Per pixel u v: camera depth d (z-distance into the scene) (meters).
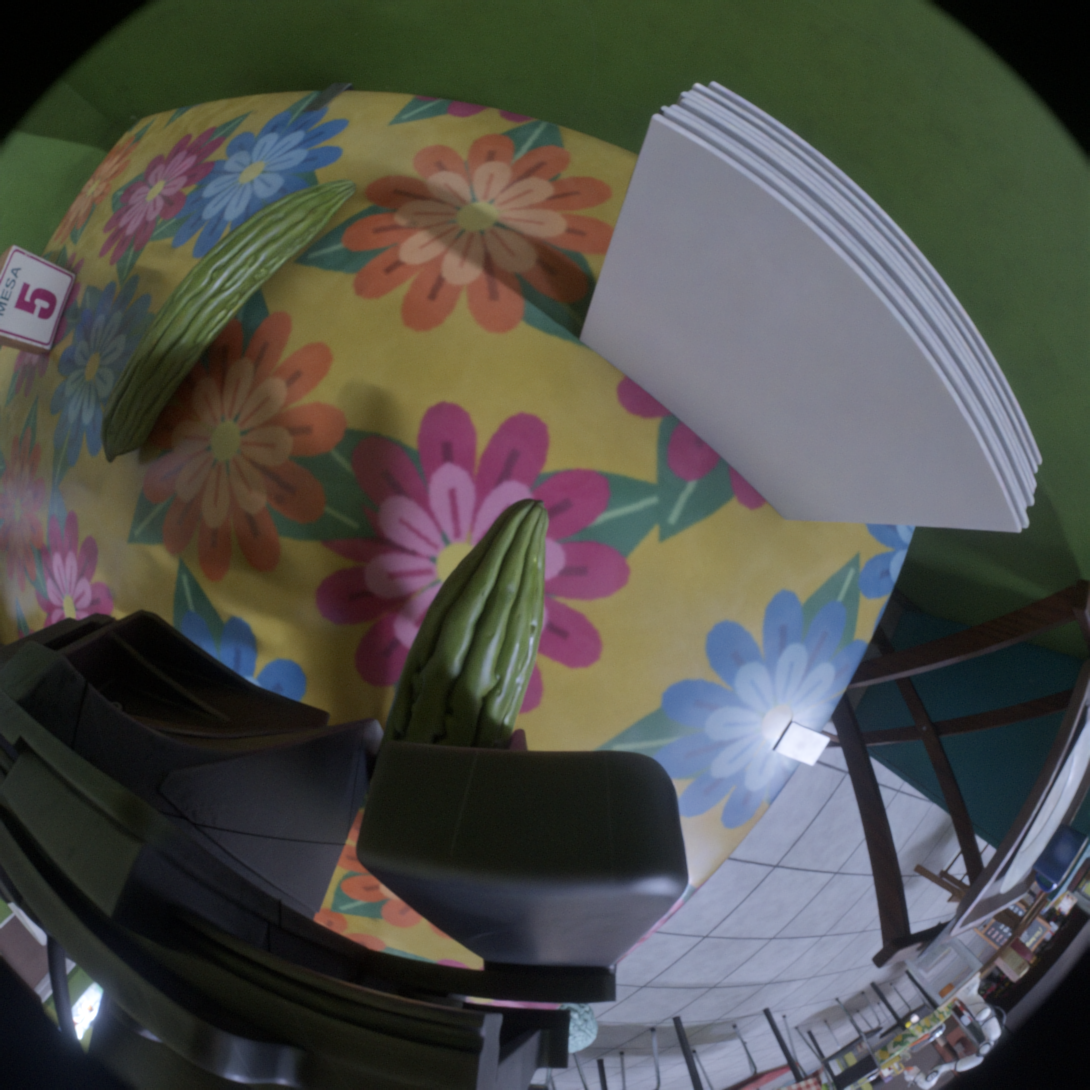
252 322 0.162
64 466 0.161
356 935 0.193
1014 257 0.101
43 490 0.161
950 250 0.144
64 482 0.162
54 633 0.069
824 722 0.189
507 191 0.161
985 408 0.054
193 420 0.165
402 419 0.170
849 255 0.052
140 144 0.133
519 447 0.173
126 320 0.156
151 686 0.089
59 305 0.140
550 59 0.163
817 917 1.093
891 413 0.075
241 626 0.174
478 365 0.169
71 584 0.168
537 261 0.166
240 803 0.066
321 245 0.160
